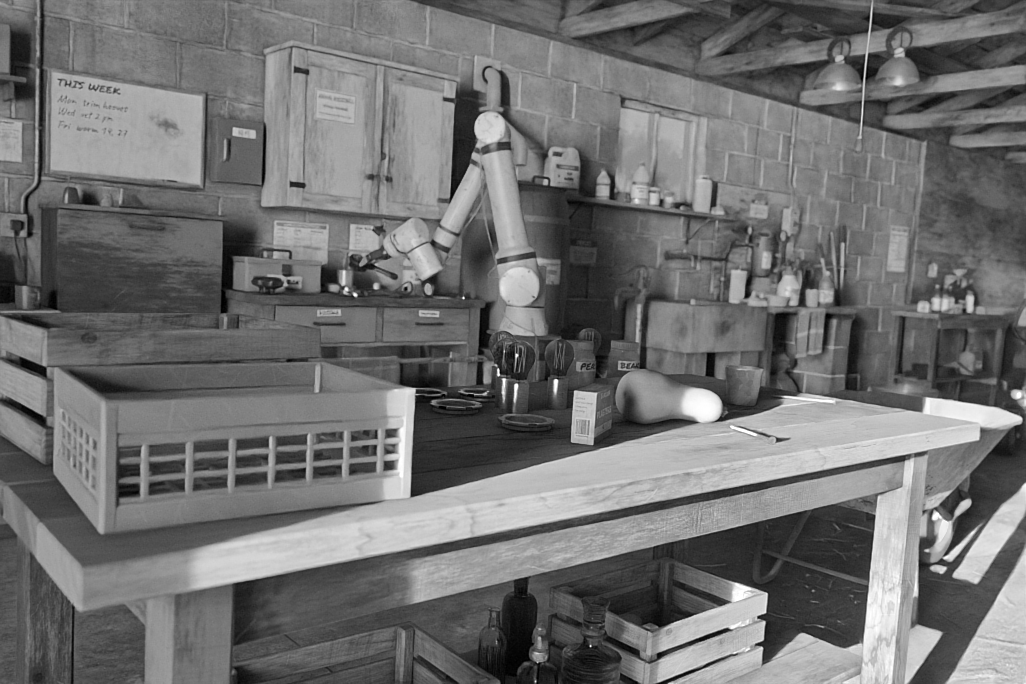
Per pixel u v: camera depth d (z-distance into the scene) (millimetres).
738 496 1513
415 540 1001
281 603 985
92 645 2355
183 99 3704
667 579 2089
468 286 4381
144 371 1110
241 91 3869
